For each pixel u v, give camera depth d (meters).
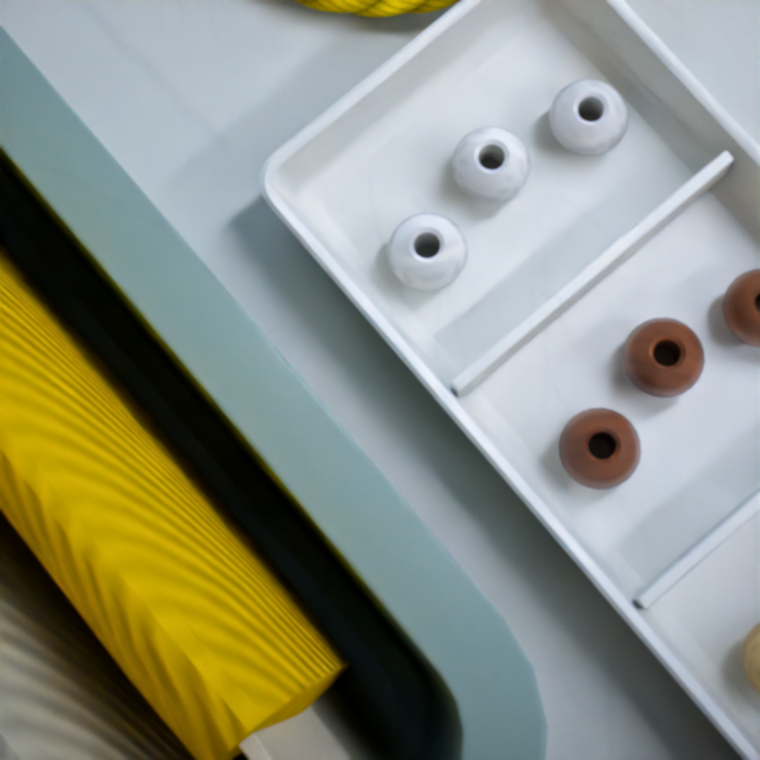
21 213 0.444
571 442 0.418
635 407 0.433
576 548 0.406
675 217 0.441
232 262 0.446
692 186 0.426
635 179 0.444
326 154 0.440
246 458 0.428
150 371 0.436
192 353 0.361
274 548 0.428
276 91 0.454
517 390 0.435
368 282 0.439
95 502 0.308
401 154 0.447
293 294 0.444
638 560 0.426
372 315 0.418
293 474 0.356
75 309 0.440
